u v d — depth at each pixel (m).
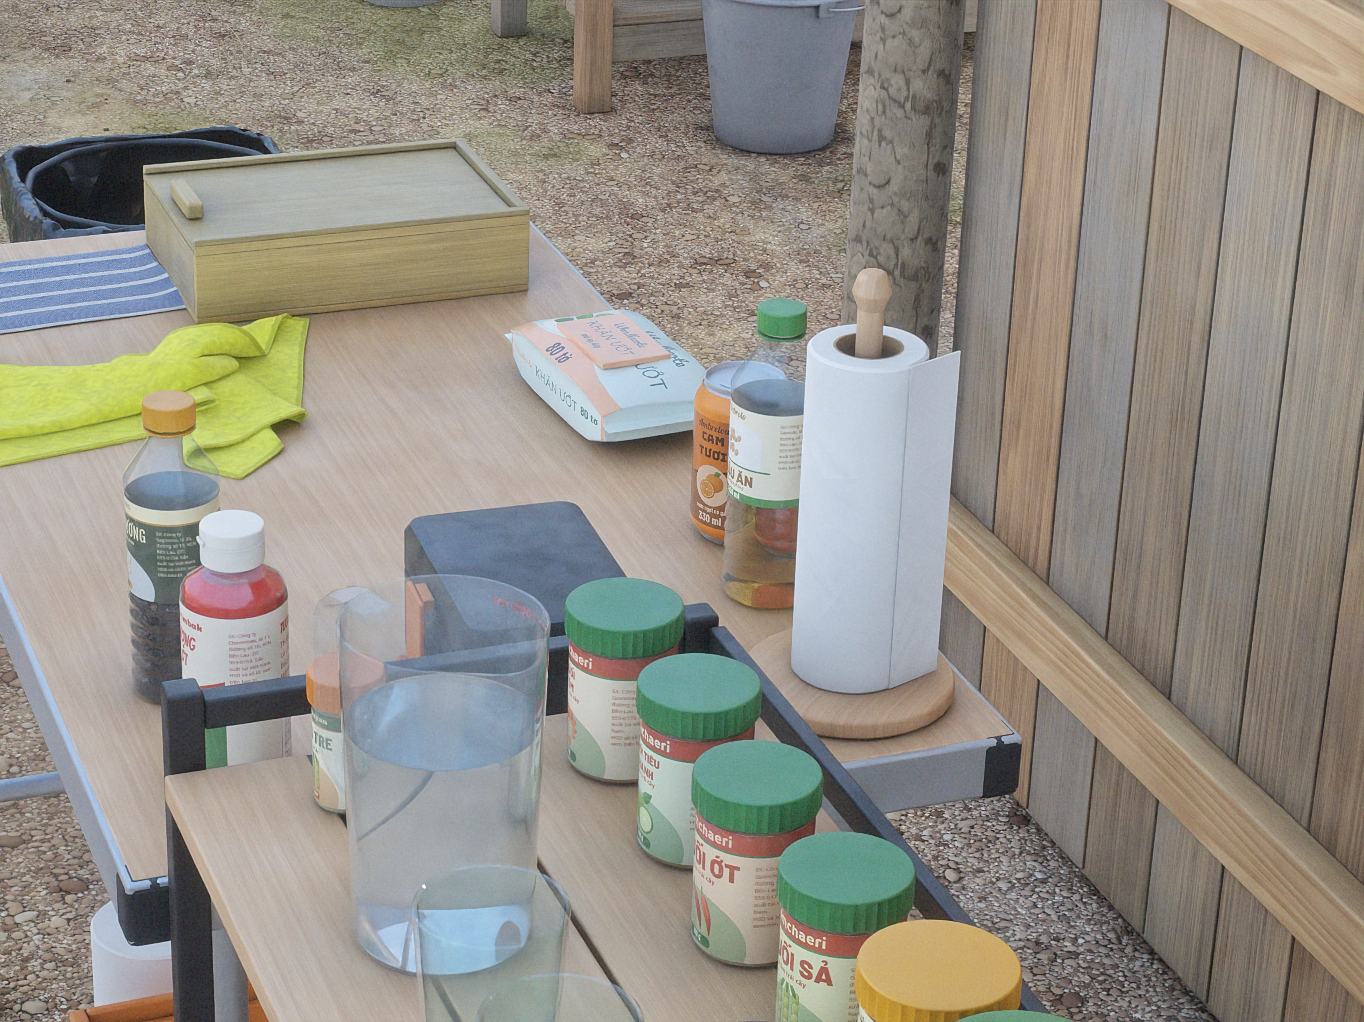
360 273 2.652
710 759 1.627
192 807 1.760
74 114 5.404
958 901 3.284
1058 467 3.222
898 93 3.275
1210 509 2.941
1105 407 3.108
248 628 1.886
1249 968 2.983
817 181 5.228
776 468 2.152
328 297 2.651
